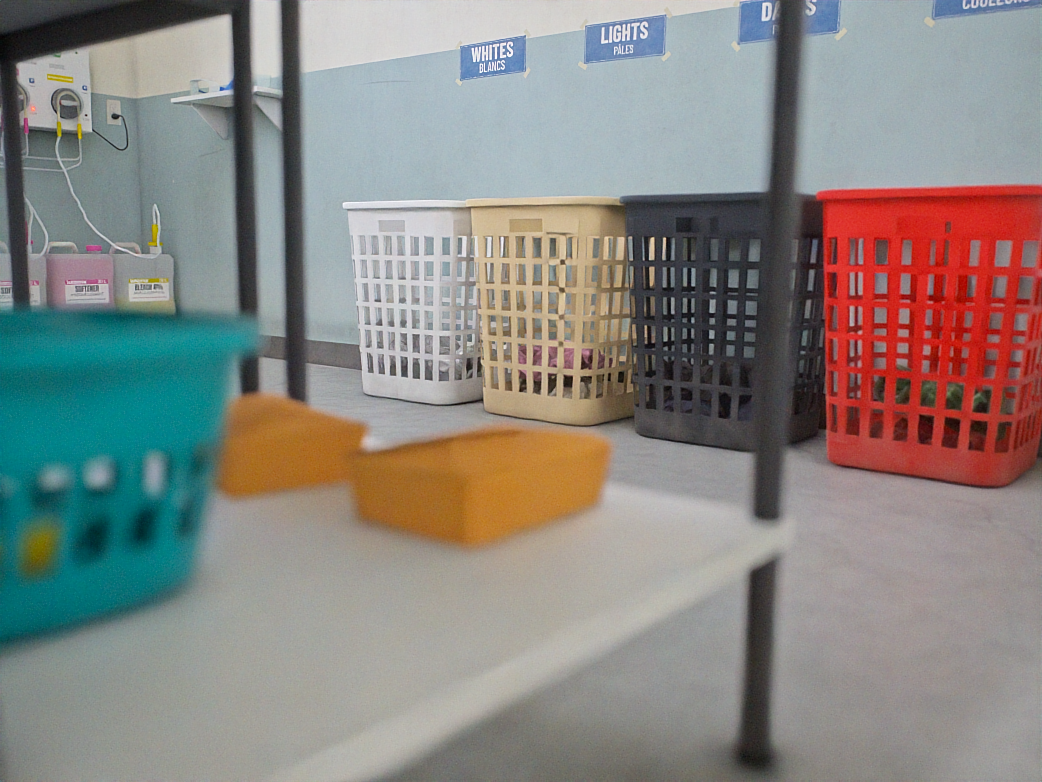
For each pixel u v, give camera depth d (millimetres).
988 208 2016
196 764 485
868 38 2608
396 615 684
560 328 2746
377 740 521
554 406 2802
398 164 3733
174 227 4702
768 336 905
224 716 535
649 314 2724
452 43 3506
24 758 489
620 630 708
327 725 526
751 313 2895
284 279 1334
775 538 914
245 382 1415
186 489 685
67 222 4593
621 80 3090
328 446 1038
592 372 2746
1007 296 2023
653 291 2540
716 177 2921
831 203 2224
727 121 2881
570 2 3179
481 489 821
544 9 3245
